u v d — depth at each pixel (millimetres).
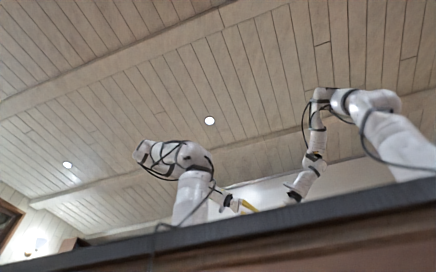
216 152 2212
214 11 1410
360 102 661
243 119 2027
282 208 478
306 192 1116
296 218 457
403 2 1437
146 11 1476
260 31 1552
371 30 1544
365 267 622
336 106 872
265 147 2145
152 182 2604
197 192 686
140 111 1978
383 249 552
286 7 1458
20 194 2737
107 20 1512
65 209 2974
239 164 2402
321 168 1131
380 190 433
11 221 2628
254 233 468
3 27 1543
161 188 2675
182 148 808
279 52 1643
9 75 1768
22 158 2363
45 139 2192
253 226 476
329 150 2264
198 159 788
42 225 2873
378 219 437
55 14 1490
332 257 583
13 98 1817
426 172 476
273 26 1531
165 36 1506
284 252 462
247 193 2036
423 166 485
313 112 1089
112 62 1622
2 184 2594
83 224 3220
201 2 1442
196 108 1955
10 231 2576
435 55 1651
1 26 1539
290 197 1110
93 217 3096
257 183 2065
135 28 1543
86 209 2971
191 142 808
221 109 1962
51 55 1665
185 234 524
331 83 1798
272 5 1387
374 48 1621
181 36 1506
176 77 1771
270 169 2450
